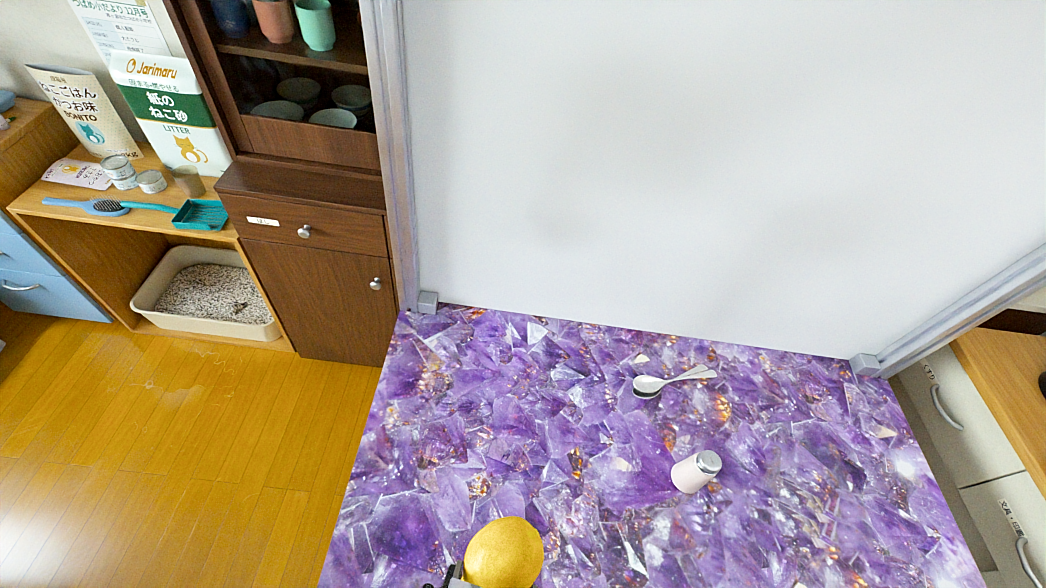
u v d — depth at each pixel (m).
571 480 0.820
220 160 1.316
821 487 0.866
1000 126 0.602
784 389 0.992
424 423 0.854
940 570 0.798
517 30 0.563
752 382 0.994
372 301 1.332
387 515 0.751
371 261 1.189
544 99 0.630
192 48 0.886
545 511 0.783
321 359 1.645
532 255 0.881
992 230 0.735
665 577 0.742
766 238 0.792
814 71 0.569
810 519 0.826
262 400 1.600
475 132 0.681
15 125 1.268
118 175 1.261
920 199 0.701
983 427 1.000
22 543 1.272
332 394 1.642
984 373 1.014
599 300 0.973
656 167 0.700
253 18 0.987
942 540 0.830
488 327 1.003
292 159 1.090
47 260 1.397
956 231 0.743
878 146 0.639
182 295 1.737
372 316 1.395
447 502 0.774
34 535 1.287
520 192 0.762
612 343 1.015
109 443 1.457
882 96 0.585
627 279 0.911
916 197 0.699
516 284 0.956
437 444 0.832
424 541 0.734
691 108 0.621
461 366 0.936
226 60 0.993
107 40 1.198
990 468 0.976
